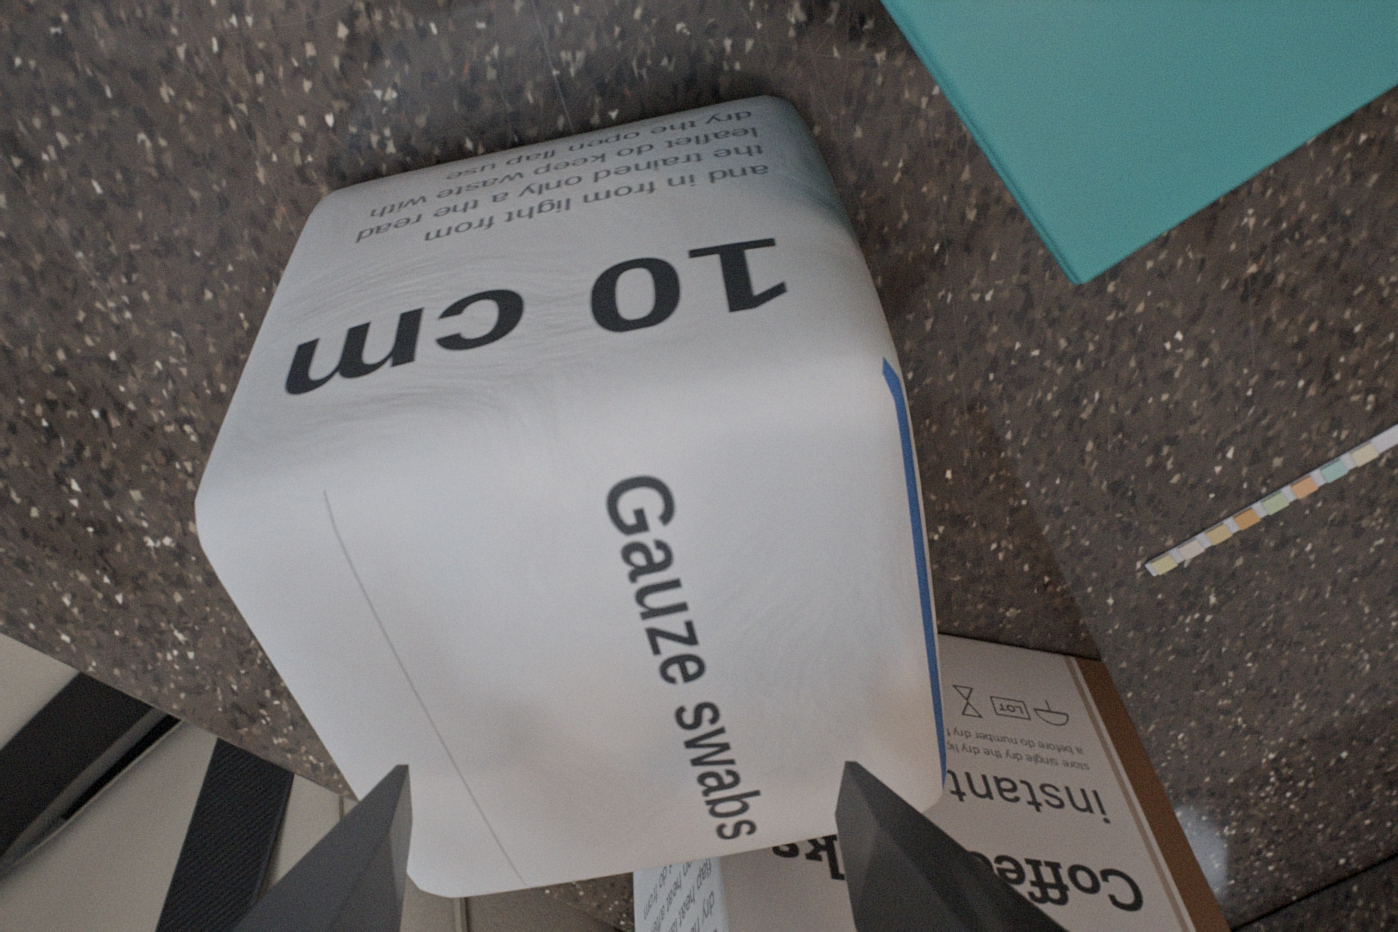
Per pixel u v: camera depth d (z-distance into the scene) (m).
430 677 0.163
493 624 0.157
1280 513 0.300
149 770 0.661
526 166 0.205
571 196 0.188
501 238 0.181
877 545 0.155
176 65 0.212
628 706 0.168
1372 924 0.397
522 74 0.218
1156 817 0.287
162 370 0.253
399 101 0.219
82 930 0.608
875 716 0.176
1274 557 0.310
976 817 0.270
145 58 0.211
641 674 0.164
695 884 0.251
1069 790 0.286
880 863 0.133
